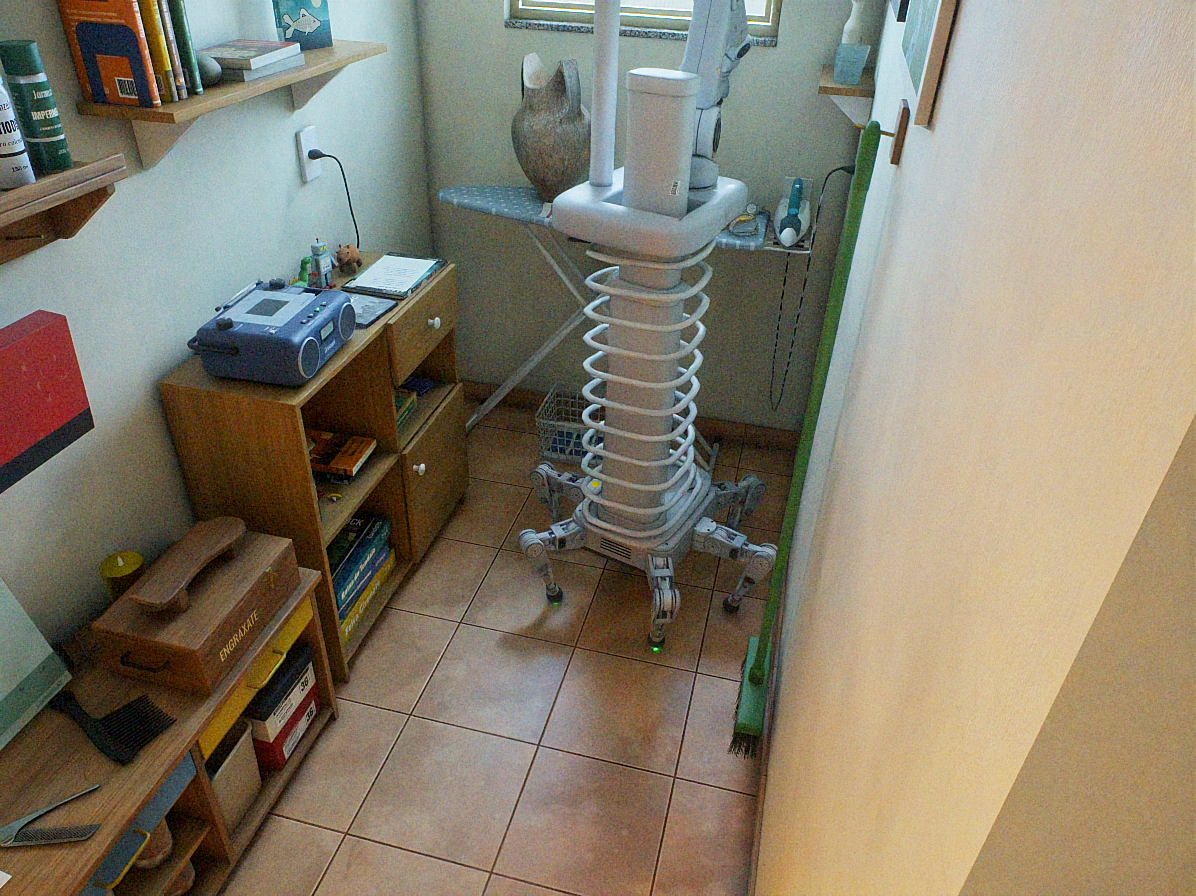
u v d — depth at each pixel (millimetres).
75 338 1539
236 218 1924
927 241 852
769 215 2564
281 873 1722
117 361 1646
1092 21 429
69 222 1418
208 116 1780
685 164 1721
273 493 1831
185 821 1603
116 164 1347
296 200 2140
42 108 1272
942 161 841
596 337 3032
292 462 1768
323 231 2285
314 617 1848
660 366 1937
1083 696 327
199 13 1706
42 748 1421
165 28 1434
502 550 2570
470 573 2481
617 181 1902
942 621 531
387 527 2293
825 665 1113
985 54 707
